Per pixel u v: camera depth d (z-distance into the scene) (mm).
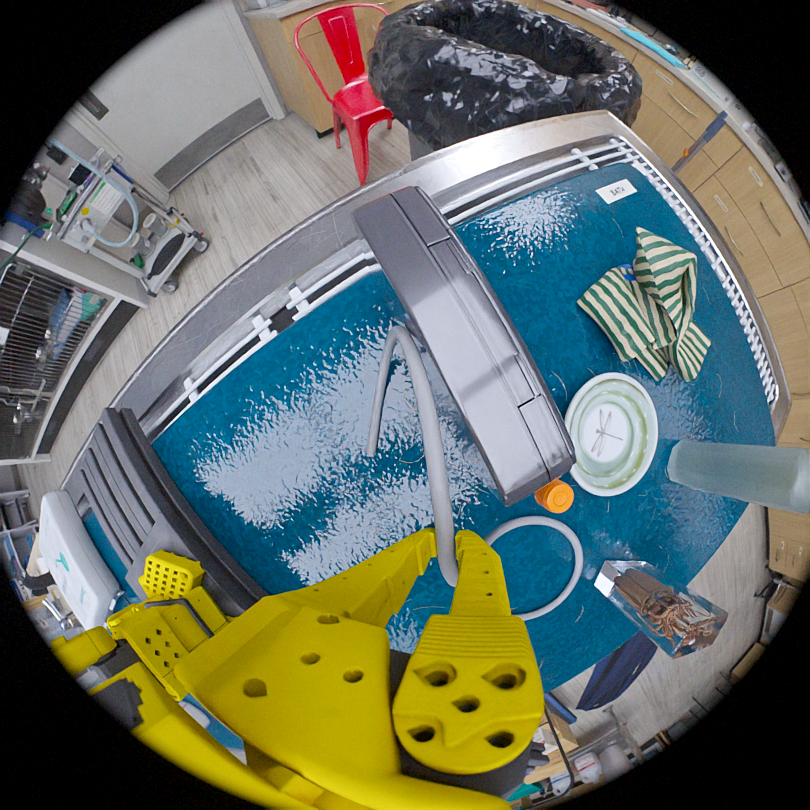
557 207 228
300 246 266
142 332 1262
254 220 1275
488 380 114
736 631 864
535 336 220
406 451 217
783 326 589
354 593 66
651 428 189
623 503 205
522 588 203
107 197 577
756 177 370
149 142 907
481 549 84
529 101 314
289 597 60
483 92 332
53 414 1122
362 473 217
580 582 200
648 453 187
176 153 1129
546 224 227
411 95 385
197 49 548
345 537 213
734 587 943
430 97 382
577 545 197
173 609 107
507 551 207
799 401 584
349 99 842
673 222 223
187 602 117
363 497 216
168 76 595
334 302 229
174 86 686
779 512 784
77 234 551
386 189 268
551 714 802
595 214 227
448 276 118
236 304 264
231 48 675
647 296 191
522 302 222
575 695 973
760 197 410
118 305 1124
